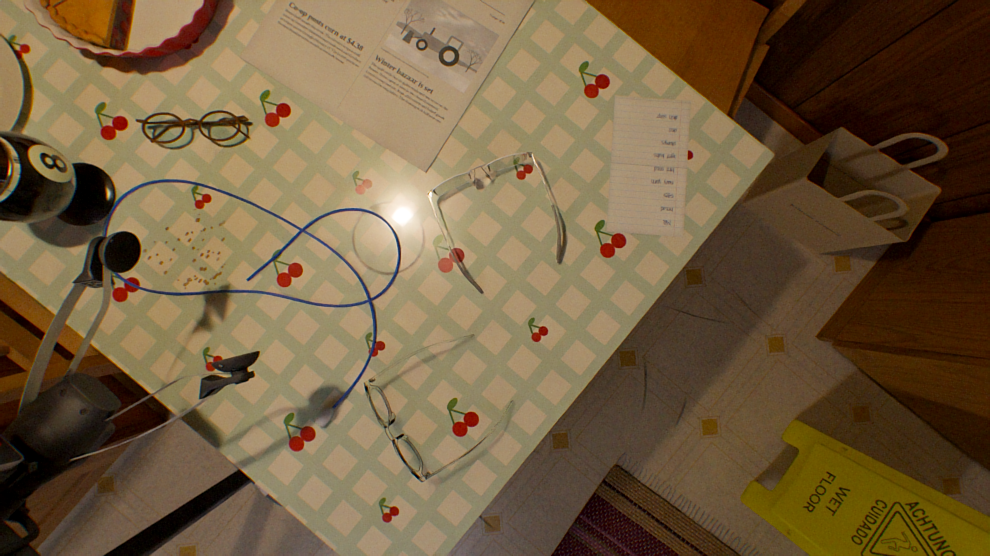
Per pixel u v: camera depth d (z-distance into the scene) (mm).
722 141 615
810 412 1345
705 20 926
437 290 609
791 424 1338
